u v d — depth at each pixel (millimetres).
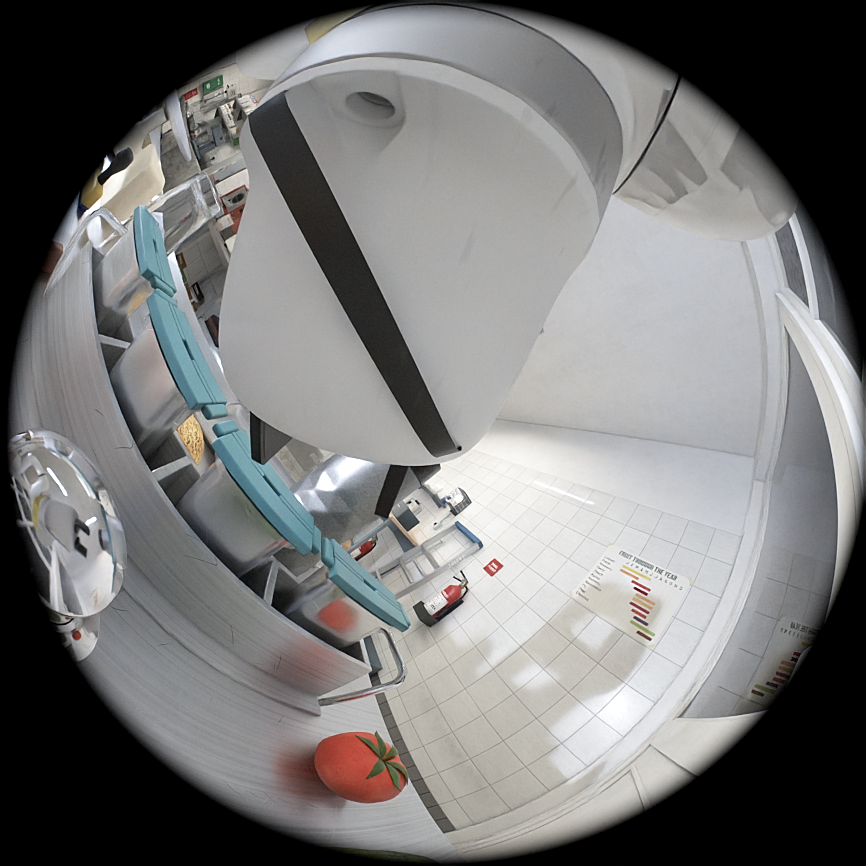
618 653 693
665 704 291
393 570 1962
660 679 435
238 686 62
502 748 511
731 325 687
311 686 101
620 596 947
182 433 133
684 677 335
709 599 557
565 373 2180
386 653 1326
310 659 100
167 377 67
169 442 95
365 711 124
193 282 1400
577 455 2149
